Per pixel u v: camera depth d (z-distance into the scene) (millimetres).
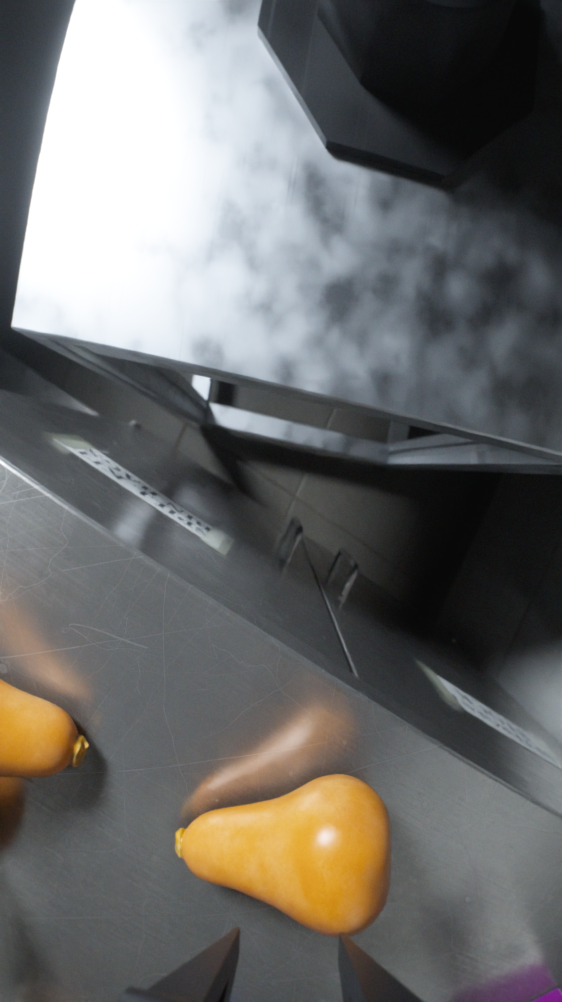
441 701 400
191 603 262
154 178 304
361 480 1154
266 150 308
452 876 285
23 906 266
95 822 266
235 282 312
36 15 1018
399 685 363
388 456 1013
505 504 1005
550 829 288
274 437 995
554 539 791
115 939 272
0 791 261
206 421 982
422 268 320
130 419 1105
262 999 282
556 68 318
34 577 255
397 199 316
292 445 1136
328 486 1149
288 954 281
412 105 304
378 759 276
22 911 267
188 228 308
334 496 1151
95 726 263
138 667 262
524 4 304
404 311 321
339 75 299
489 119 308
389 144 305
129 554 258
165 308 310
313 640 330
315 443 1002
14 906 266
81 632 259
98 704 262
